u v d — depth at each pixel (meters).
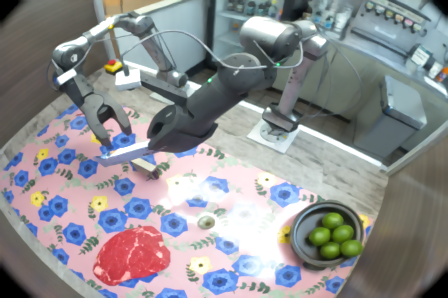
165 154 0.790
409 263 0.346
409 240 0.414
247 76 0.308
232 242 0.622
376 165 0.815
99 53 1.012
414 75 1.256
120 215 0.645
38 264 0.453
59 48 0.402
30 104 0.808
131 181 0.719
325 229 0.593
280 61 0.296
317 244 0.574
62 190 0.670
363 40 1.470
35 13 0.534
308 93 1.974
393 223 0.548
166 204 0.682
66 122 0.851
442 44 1.243
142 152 0.465
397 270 0.367
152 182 0.724
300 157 0.819
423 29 1.269
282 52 0.290
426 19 1.003
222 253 0.600
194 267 0.567
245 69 0.297
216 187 0.729
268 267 0.576
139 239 0.589
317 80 1.803
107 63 1.110
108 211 0.648
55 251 0.531
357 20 1.505
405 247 0.409
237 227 0.652
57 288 0.395
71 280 0.482
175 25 1.597
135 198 0.685
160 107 0.926
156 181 0.727
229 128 0.879
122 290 0.493
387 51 1.399
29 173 0.689
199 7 1.654
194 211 0.676
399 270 0.359
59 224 0.593
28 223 0.570
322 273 0.560
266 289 0.531
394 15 1.198
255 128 0.870
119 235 0.591
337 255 0.538
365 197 0.728
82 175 0.714
